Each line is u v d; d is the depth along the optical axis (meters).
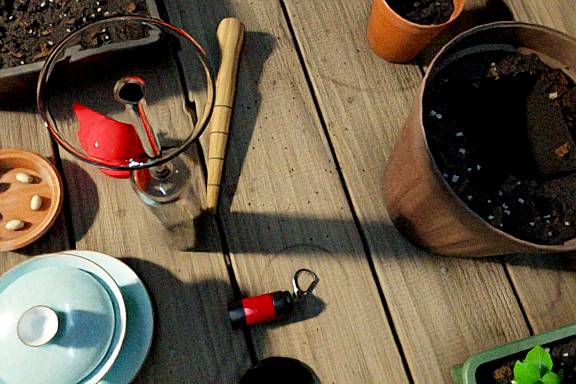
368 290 0.424
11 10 0.416
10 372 0.302
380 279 0.429
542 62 0.368
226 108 0.440
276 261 0.421
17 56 0.404
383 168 0.463
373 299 0.422
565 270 0.453
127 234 0.411
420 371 0.408
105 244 0.406
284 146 0.457
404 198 0.386
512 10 0.500
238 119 0.459
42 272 0.325
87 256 0.382
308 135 0.464
